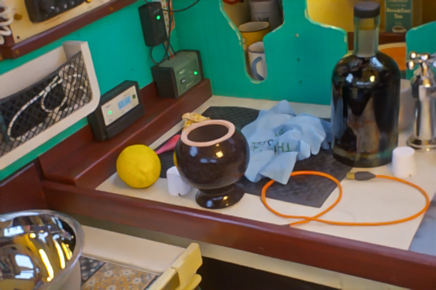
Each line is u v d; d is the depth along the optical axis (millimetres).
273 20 1675
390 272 849
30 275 969
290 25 1305
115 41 1276
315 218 973
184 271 977
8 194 1076
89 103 1164
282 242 918
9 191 1077
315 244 890
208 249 1038
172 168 1111
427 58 1067
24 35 1066
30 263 968
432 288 828
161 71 1366
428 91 1079
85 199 1095
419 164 1090
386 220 960
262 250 944
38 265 967
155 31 1332
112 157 1198
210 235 985
